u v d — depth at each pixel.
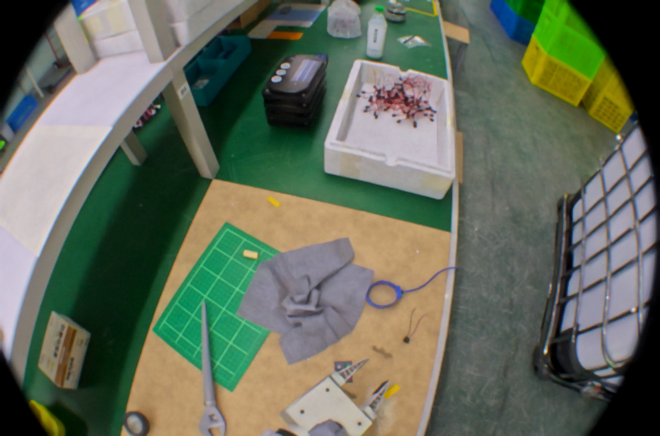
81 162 0.315
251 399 0.505
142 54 0.443
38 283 0.253
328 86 0.895
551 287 1.313
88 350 0.522
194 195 0.710
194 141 0.608
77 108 0.381
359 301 0.590
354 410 0.392
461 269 1.403
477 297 1.334
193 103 0.548
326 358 0.544
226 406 0.496
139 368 0.519
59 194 0.292
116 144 0.364
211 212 0.690
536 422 0.997
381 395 0.438
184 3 0.364
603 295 0.817
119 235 0.661
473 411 1.079
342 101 0.727
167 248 0.645
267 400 0.505
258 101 0.865
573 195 1.365
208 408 0.478
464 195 1.602
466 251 1.447
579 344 0.858
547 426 0.971
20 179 0.313
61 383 0.420
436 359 0.533
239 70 0.955
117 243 0.651
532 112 2.021
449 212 0.684
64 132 0.352
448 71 0.967
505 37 2.776
